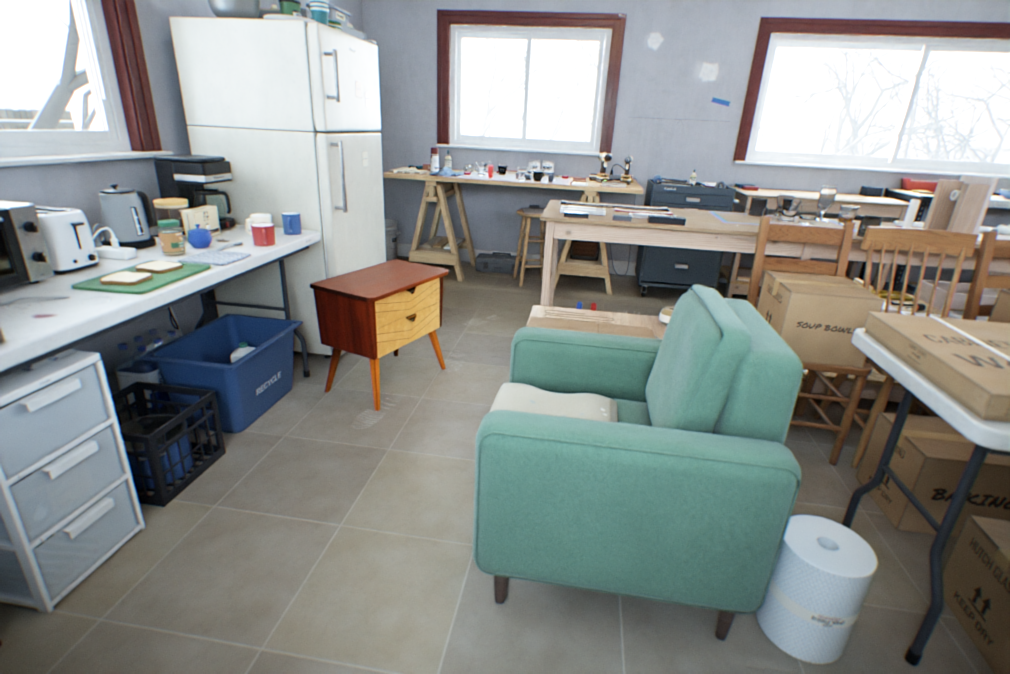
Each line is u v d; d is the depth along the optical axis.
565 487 1.268
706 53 4.285
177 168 2.348
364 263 3.097
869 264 2.303
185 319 2.850
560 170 4.780
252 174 2.629
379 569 1.605
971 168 4.342
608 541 1.306
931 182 4.227
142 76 2.407
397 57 4.645
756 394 1.244
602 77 4.509
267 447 2.162
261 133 2.548
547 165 4.638
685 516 1.244
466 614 1.472
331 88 2.509
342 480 1.989
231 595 1.494
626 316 2.569
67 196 2.135
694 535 1.259
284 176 2.608
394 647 1.370
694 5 4.180
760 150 4.568
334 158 2.607
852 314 1.988
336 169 2.639
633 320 2.520
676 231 2.532
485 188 4.939
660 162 4.630
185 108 2.560
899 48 4.163
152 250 2.093
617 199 4.796
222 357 2.550
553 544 1.335
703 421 1.316
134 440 1.721
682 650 1.400
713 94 4.382
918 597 1.600
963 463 1.752
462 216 4.874
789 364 1.215
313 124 2.503
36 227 1.577
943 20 3.978
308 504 1.857
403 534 1.745
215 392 2.155
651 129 4.547
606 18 4.286
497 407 1.593
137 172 2.454
